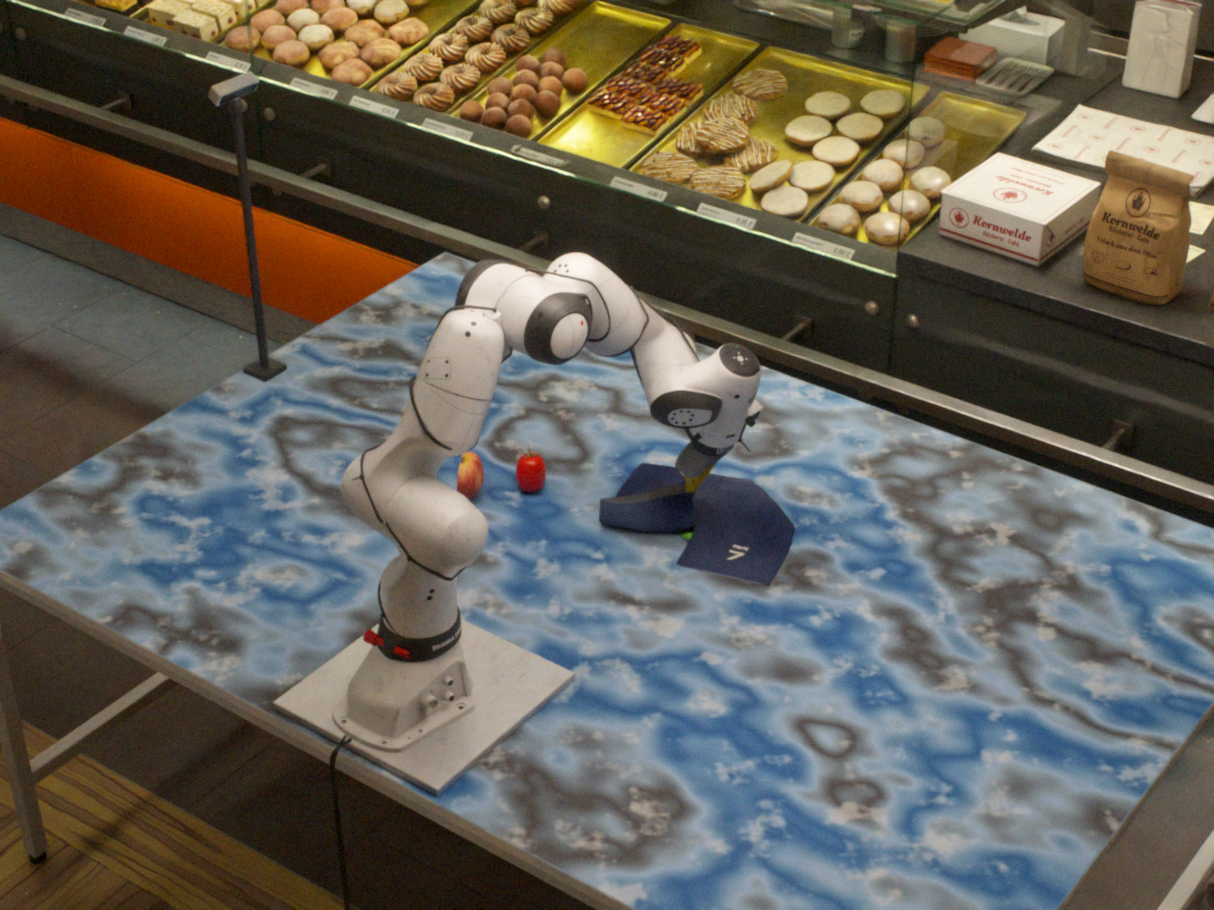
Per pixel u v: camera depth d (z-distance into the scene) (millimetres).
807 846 2849
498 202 4559
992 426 3856
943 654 3201
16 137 5725
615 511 3433
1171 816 3970
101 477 3616
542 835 2867
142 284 5732
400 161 4683
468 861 3870
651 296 4261
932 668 3173
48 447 5065
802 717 3077
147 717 4217
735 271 4247
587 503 3548
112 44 5095
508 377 3899
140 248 5626
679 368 3191
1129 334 3737
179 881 3828
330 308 5266
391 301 4147
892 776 2968
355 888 3812
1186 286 3834
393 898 3791
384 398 3836
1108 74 4672
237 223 5328
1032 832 2871
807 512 3524
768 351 4097
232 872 3847
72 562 3405
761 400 3829
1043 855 2834
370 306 4130
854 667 3175
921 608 3299
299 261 5252
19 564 3401
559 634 3244
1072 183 3992
